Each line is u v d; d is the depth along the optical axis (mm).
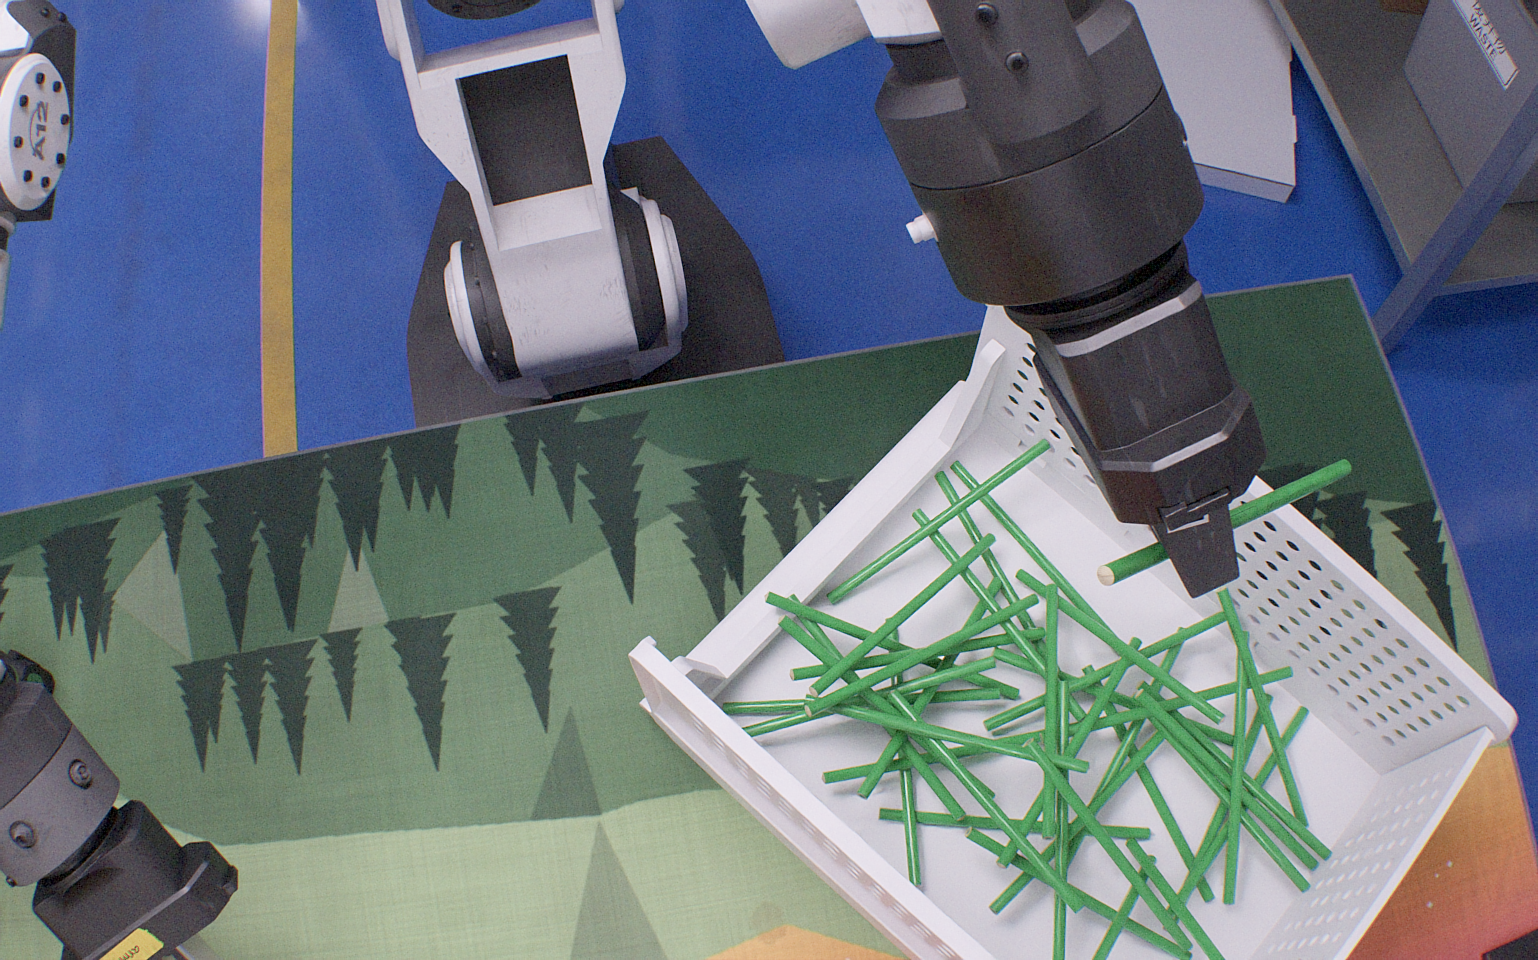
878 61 1975
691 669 721
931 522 844
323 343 1793
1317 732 817
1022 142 359
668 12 2018
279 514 893
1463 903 777
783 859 803
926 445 875
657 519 890
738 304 1613
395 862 802
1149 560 450
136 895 591
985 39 321
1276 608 768
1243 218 1866
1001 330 783
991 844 752
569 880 798
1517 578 1644
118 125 1963
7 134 510
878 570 848
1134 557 447
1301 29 1739
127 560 880
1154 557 452
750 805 780
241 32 2031
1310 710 821
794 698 832
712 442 912
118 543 885
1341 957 612
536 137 999
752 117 1933
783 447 910
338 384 1768
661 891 796
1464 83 1548
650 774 825
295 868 799
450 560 880
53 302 1832
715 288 1622
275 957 775
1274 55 1931
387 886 795
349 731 834
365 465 907
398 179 1899
